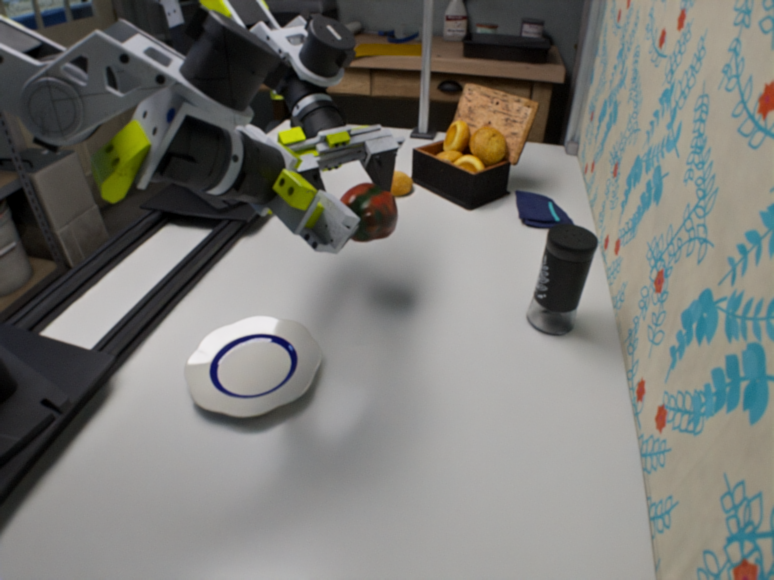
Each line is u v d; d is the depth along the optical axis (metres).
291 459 0.442
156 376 0.526
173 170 0.320
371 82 1.893
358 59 1.757
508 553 0.366
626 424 0.470
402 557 0.366
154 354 0.555
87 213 2.032
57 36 2.036
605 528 0.379
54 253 1.902
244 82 0.314
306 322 0.606
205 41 0.297
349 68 1.842
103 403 0.490
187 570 0.351
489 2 2.026
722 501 0.276
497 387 0.516
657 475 0.389
